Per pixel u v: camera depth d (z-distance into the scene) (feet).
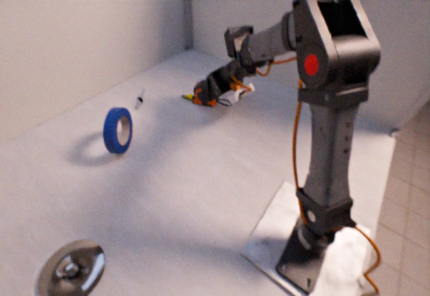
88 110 2.395
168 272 1.415
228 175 1.933
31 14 1.777
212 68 3.119
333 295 1.357
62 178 1.825
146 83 2.789
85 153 2.008
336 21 1.061
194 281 1.390
